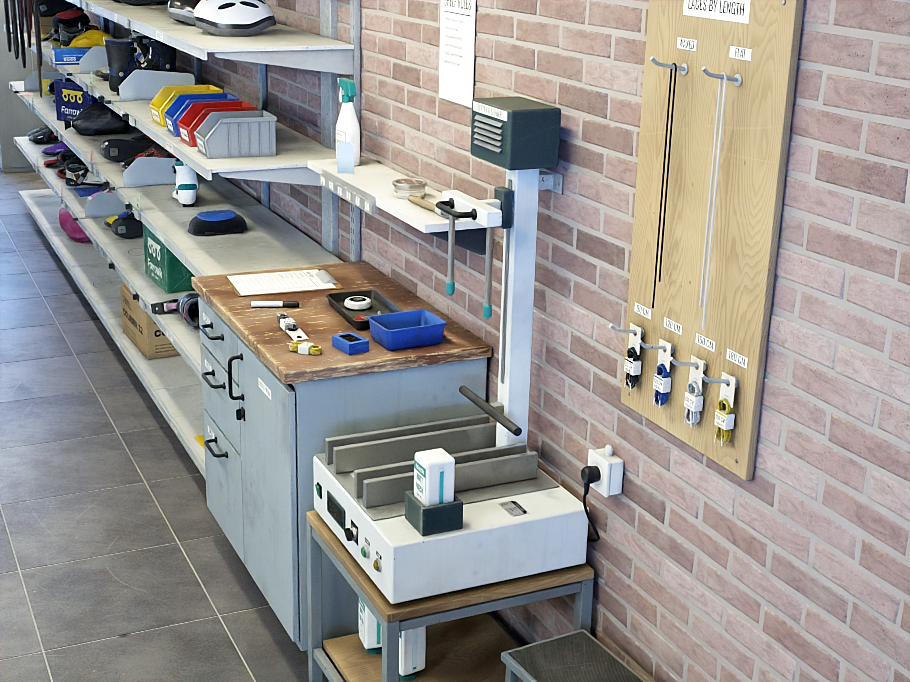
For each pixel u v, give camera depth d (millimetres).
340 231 4380
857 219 2097
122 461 4815
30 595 3872
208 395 3980
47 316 6468
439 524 2796
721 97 2349
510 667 2798
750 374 2365
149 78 5223
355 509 2935
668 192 2538
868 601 2177
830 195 2148
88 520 4350
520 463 3045
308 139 4449
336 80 4231
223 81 5508
